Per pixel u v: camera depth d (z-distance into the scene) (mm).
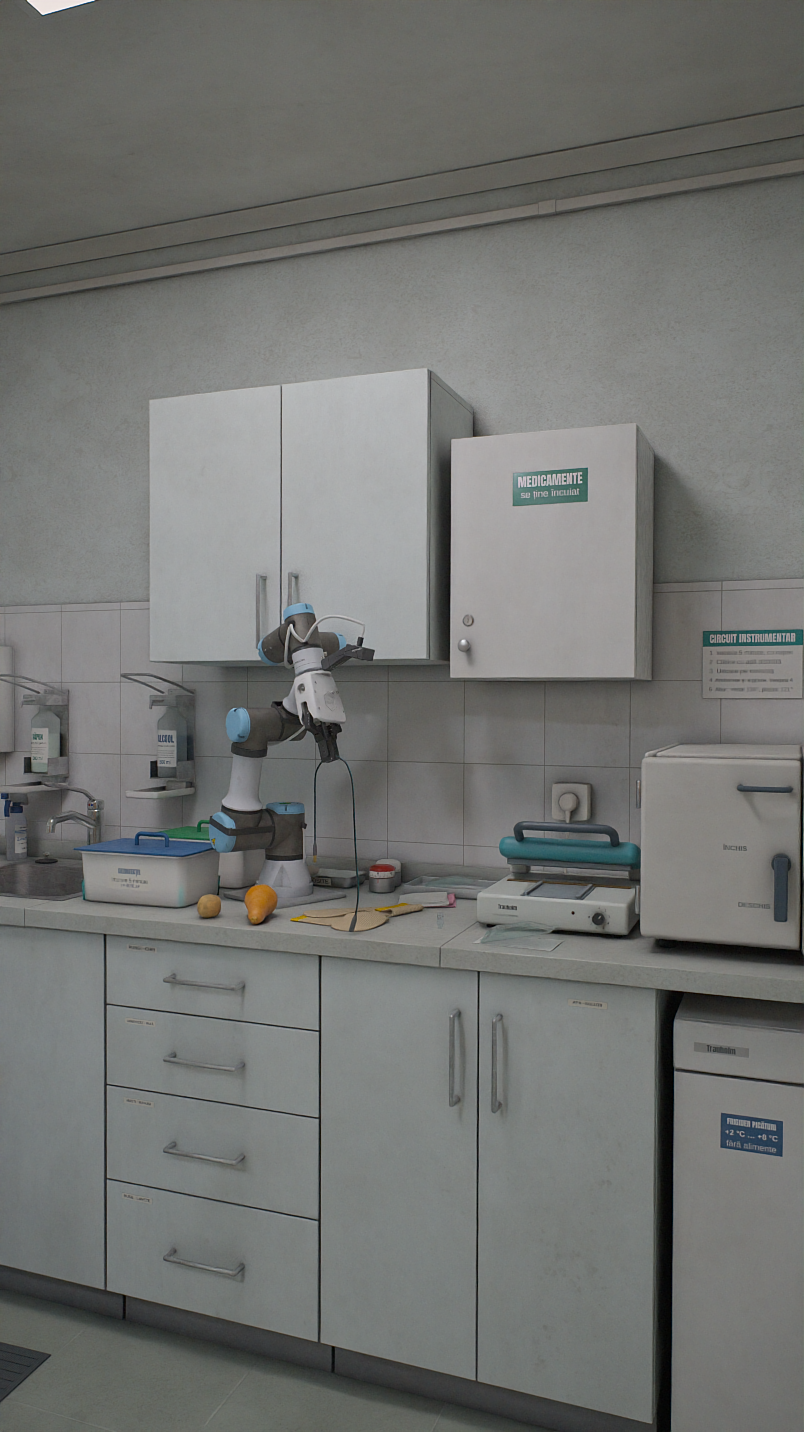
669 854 1821
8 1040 2259
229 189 2558
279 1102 2027
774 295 2251
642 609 2186
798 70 2067
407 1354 1939
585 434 2128
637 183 2350
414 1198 1930
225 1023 2067
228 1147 2069
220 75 2091
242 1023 2053
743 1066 1746
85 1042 2187
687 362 2318
